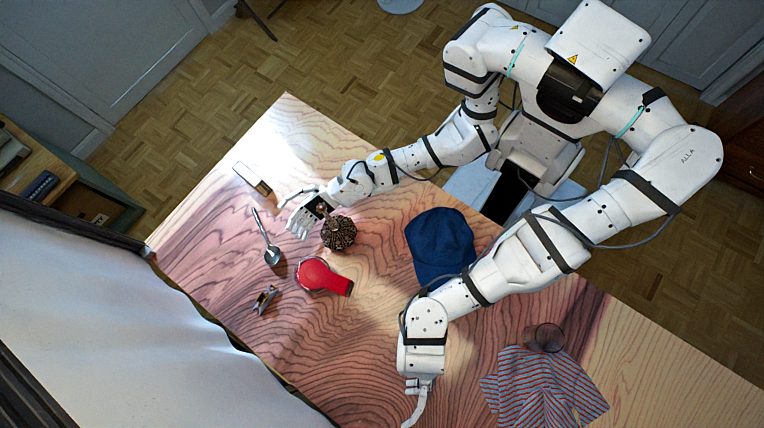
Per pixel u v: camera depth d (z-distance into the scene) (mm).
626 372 1013
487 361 1040
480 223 1174
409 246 1133
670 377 1004
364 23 2506
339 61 2410
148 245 1206
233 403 756
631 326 1051
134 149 2267
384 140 2200
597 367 1021
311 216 1129
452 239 1096
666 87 2222
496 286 732
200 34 2487
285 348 1079
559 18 2339
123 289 877
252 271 1160
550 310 1077
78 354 567
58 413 373
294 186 1250
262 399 874
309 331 1091
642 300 1829
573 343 1044
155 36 2254
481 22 792
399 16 2511
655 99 662
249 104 2334
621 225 700
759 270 1848
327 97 2322
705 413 972
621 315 1062
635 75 2261
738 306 1798
